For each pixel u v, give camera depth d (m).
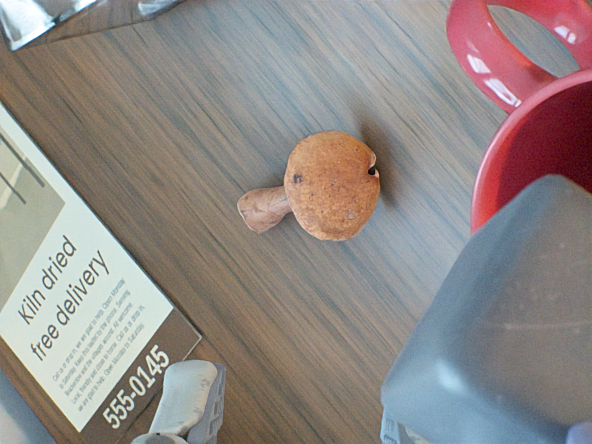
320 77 0.412
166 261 0.477
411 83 0.393
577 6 0.336
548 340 0.102
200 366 0.258
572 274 0.104
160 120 0.458
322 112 0.416
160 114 0.457
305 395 0.456
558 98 0.290
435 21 0.382
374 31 0.395
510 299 0.102
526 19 0.364
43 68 0.486
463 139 0.388
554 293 0.103
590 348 0.102
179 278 0.475
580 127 0.339
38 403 0.548
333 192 0.392
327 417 0.453
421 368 0.106
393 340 0.426
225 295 0.464
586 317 0.103
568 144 0.333
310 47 0.411
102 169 0.482
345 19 0.400
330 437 0.455
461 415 0.106
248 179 0.442
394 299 0.421
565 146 0.331
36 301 0.527
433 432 0.115
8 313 0.540
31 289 0.526
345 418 0.448
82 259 0.501
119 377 0.510
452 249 0.402
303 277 0.440
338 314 0.436
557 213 0.106
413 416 0.115
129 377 0.506
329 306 0.438
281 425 0.467
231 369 0.473
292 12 0.411
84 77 0.474
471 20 0.288
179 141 0.456
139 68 0.457
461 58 0.290
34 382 0.545
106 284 0.497
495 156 0.278
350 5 0.398
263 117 0.430
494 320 0.102
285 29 0.415
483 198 0.283
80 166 0.489
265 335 0.459
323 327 0.442
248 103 0.432
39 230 0.512
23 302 0.532
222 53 0.433
